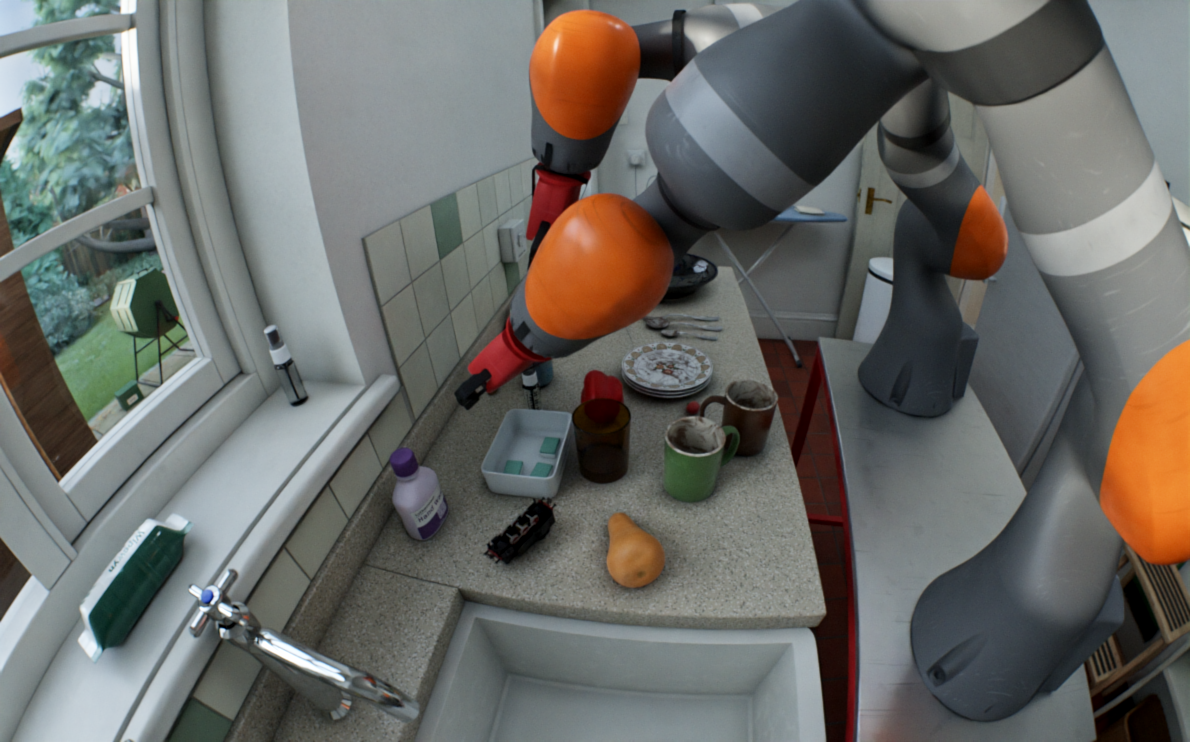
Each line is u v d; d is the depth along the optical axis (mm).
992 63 135
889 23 189
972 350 751
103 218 283
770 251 2329
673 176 306
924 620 395
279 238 470
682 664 496
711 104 257
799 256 2518
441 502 582
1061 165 145
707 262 1277
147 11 239
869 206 2135
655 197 449
